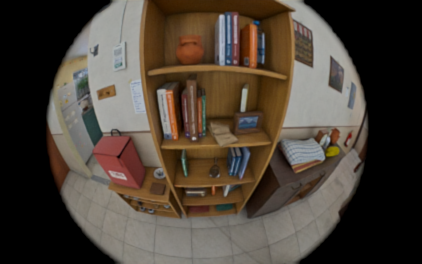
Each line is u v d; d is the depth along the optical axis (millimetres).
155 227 917
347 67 414
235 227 968
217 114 727
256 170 724
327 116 784
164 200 699
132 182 694
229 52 365
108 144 610
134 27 391
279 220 929
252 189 757
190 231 935
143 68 325
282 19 252
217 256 661
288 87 384
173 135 545
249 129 605
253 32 334
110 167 612
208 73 595
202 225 1008
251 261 541
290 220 876
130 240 662
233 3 271
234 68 368
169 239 815
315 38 391
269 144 576
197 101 488
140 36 257
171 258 600
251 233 870
